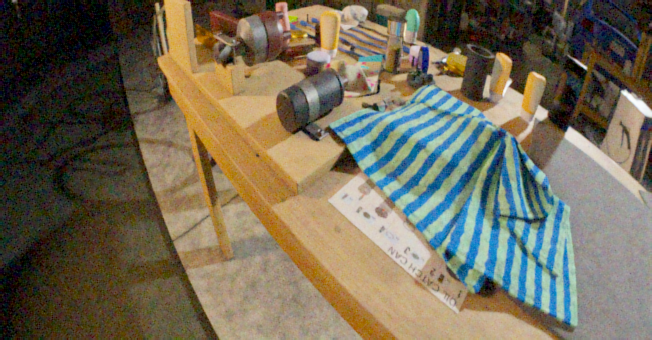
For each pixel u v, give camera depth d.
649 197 0.398
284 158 0.400
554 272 0.280
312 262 0.323
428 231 0.341
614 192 0.408
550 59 4.547
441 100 0.518
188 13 0.527
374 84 0.624
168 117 2.011
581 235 0.329
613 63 2.122
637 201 0.387
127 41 3.689
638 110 0.911
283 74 0.596
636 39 4.923
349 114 0.493
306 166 0.391
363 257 0.317
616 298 0.238
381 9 3.433
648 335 0.175
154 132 1.859
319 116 0.483
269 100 0.514
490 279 0.279
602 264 0.284
